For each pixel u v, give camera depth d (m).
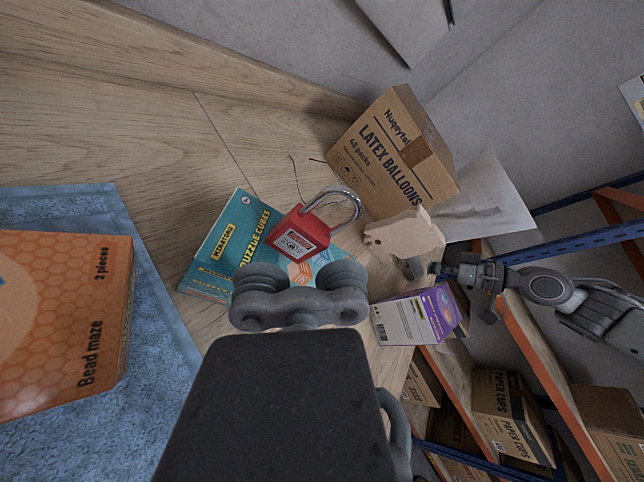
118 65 0.242
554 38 0.766
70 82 0.216
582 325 0.326
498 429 1.066
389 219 0.430
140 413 0.159
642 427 0.759
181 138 0.273
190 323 0.203
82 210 0.181
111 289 0.098
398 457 0.055
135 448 0.151
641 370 0.964
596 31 0.714
